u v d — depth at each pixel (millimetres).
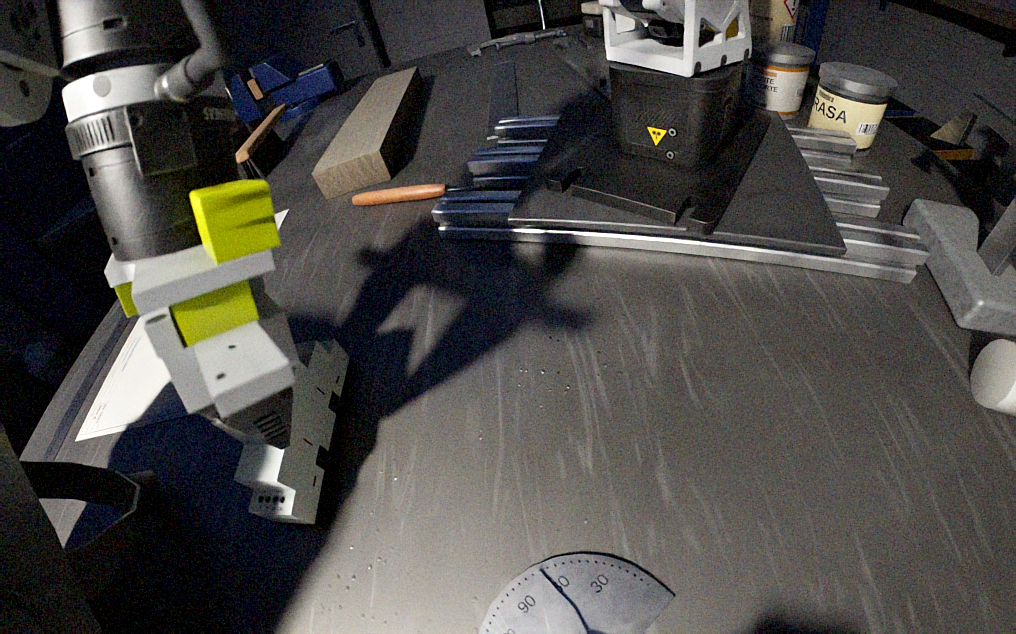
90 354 361
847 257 212
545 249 289
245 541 186
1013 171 577
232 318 99
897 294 199
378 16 1713
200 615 160
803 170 242
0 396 1492
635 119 249
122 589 172
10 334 1566
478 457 198
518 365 229
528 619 143
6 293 1530
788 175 241
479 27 1814
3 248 1300
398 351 254
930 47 1106
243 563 178
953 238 183
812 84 431
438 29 1806
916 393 159
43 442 279
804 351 193
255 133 571
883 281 208
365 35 1640
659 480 171
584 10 706
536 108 481
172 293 82
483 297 270
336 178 410
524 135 391
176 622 158
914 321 184
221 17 63
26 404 1654
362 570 169
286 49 1689
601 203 251
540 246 292
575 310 246
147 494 194
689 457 175
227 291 95
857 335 190
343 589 164
